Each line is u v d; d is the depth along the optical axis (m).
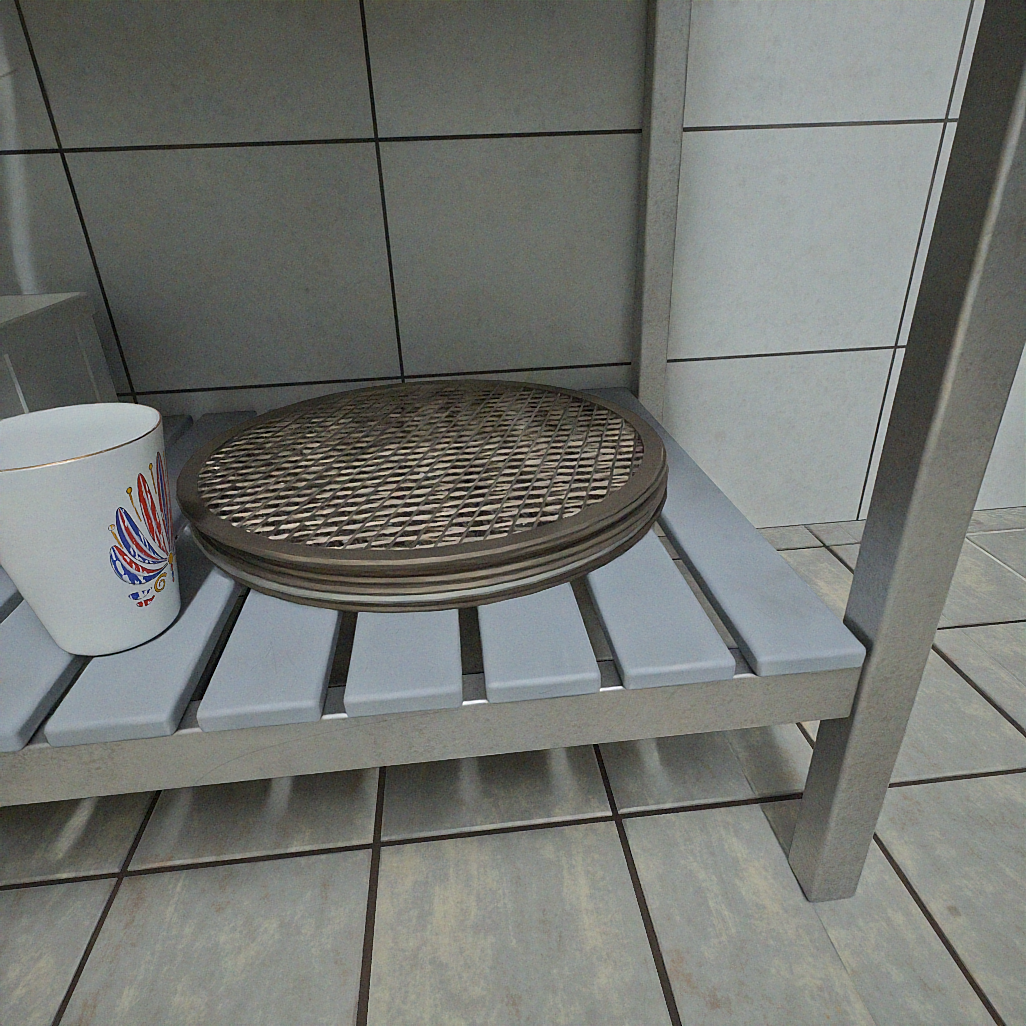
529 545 0.325
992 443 0.256
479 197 0.586
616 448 0.431
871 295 0.661
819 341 0.677
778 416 0.709
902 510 0.272
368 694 0.281
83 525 0.271
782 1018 0.329
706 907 0.379
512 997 0.341
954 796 0.439
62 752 0.281
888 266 0.650
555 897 0.388
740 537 0.389
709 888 0.389
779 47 0.559
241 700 0.280
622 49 0.548
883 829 0.420
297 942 0.370
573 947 0.362
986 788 0.444
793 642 0.302
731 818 0.430
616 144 0.579
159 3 0.504
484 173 0.578
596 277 0.626
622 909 0.380
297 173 0.563
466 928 0.373
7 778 0.284
